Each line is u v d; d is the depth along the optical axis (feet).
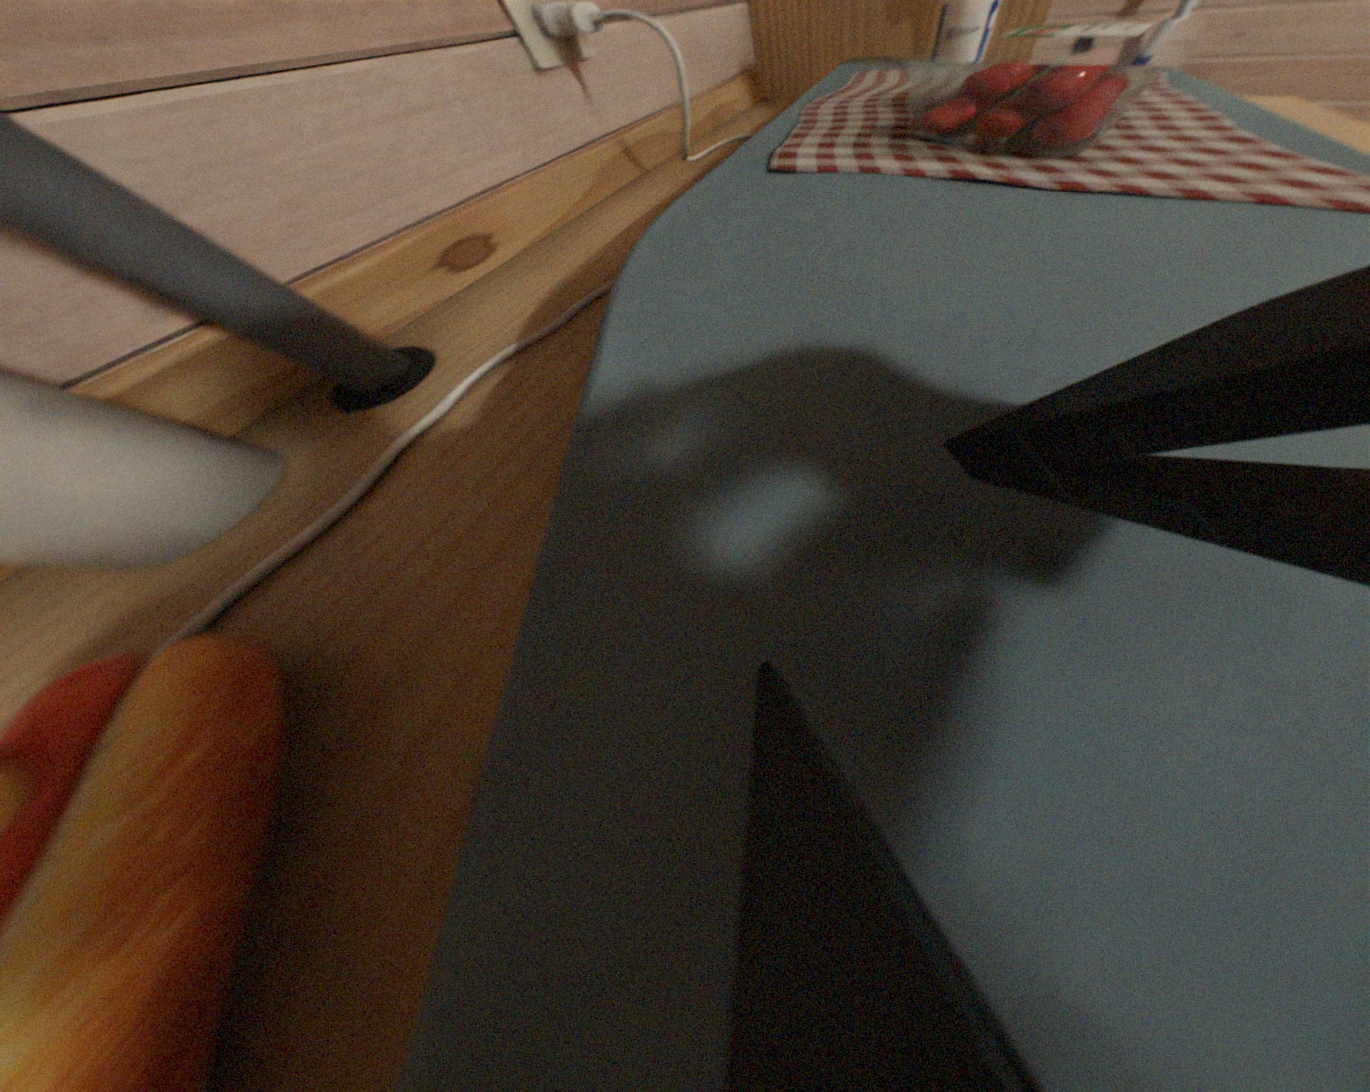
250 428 0.649
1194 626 0.208
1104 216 0.542
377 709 0.369
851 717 0.192
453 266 0.898
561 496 0.295
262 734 0.321
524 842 0.171
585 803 0.178
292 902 0.290
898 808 0.170
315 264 0.729
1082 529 0.248
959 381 0.344
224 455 0.524
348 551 0.483
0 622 0.452
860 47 2.004
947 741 0.184
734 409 0.340
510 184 1.024
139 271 0.444
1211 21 2.757
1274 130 0.735
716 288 0.482
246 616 0.437
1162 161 0.664
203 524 0.494
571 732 0.196
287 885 0.296
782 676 0.206
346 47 0.707
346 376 0.641
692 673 0.210
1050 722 0.186
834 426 0.319
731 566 0.247
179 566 0.485
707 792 0.178
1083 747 0.179
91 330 0.537
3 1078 0.195
